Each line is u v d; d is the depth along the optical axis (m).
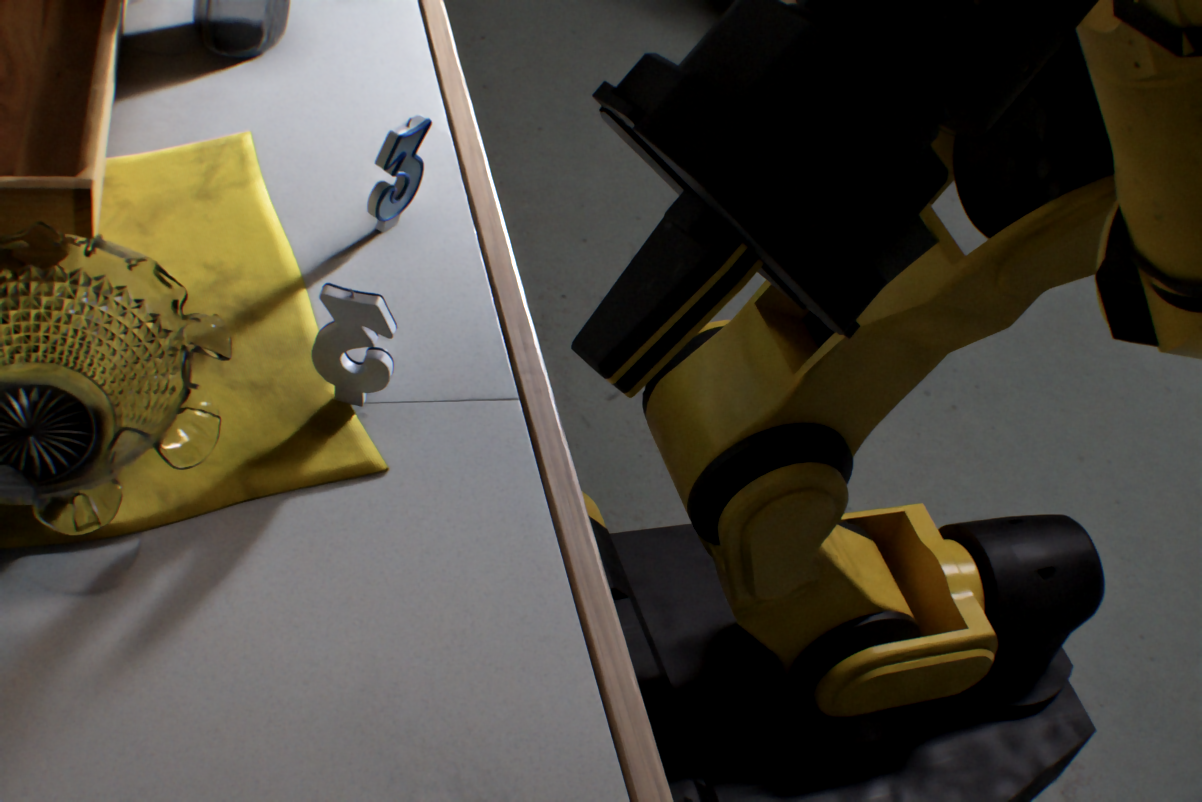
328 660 0.649
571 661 0.681
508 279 0.851
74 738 0.589
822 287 0.480
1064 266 1.111
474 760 0.633
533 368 0.806
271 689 0.631
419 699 0.647
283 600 0.665
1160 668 2.012
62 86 0.863
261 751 0.609
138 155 0.850
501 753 0.639
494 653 0.674
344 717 0.631
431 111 0.948
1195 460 2.345
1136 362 2.487
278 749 0.612
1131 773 1.871
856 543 1.535
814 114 0.447
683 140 0.432
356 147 0.904
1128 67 0.518
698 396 1.238
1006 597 1.563
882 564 1.552
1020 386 2.362
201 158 0.861
